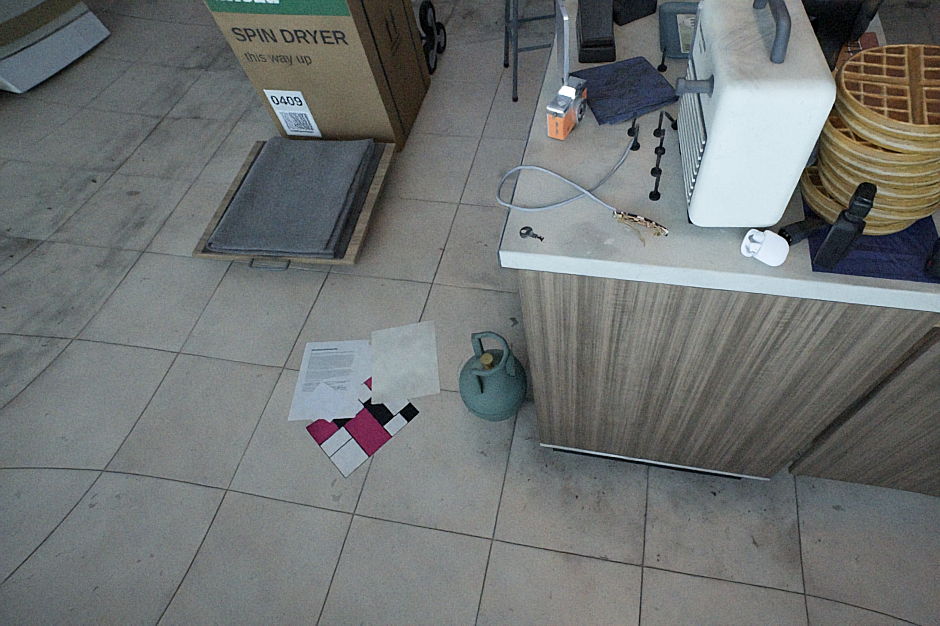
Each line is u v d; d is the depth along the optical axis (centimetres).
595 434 136.2
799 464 133.2
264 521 152.5
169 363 183.9
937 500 145.2
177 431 169.6
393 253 205.6
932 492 132.7
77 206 230.9
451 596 139.1
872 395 100.6
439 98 258.5
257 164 213.9
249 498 156.4
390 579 142.2
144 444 167.8
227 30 199.5
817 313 79.4
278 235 193.7
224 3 190.3
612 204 84.4
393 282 197.7
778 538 142.0
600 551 143.0
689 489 150.5
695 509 147.5
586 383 112.8
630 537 144.5
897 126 63.9
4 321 198.2
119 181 238.9
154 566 148.0
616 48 108.1
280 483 158.4
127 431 170.7
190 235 217.6
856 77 69.5
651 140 92.1
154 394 178.0
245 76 280.0
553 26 288.0
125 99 273.8
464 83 264.1
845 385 94.9
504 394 152.3
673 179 86.6
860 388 94.9
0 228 224.4
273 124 255.2
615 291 83.7
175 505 156.5
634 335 93.5
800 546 141.0
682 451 135.0
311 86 215.3
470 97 257.5
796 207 81.7
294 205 202.4
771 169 67.9
